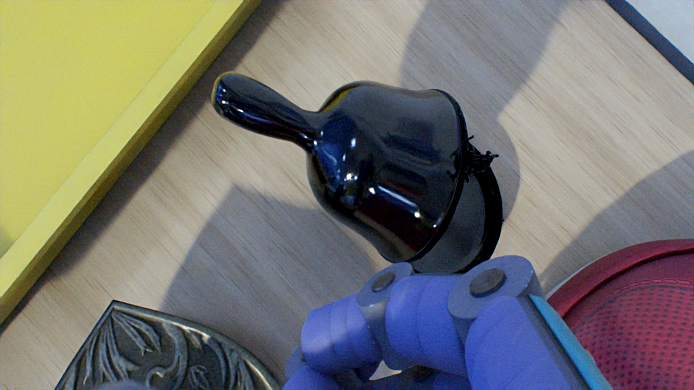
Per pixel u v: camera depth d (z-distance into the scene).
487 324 0.055
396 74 0.226
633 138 0.232
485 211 0.210
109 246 0.197
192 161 0.208
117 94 0.206
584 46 0.239
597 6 0.245
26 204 0.194
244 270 0.201
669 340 0.167
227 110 0.137
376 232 0.158
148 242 0.199
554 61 0.236
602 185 0.225
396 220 0.153
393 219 0.153
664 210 0.226
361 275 0.205
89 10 0.212
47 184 0.196
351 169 0.145
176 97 0.199
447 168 0.151
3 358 0.185
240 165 0.210
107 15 0.213
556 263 0.215
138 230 0.200
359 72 0.224
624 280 0.185
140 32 0.213
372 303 0.076
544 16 0.240
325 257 0.205
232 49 0.220
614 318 0.175
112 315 0.162
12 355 0.186
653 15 0.254
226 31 0.204
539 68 0.234
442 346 0.065
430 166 0.150
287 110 0.144
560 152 0.226
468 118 0.225
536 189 0.222
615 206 0.224
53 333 0.189
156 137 0.208
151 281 0.196
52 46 0.207
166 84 0.177
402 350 0.073
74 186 0.166
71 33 0.209
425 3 0.235
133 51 0.211
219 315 0.196
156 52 0.212
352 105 0.148
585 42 0.240
